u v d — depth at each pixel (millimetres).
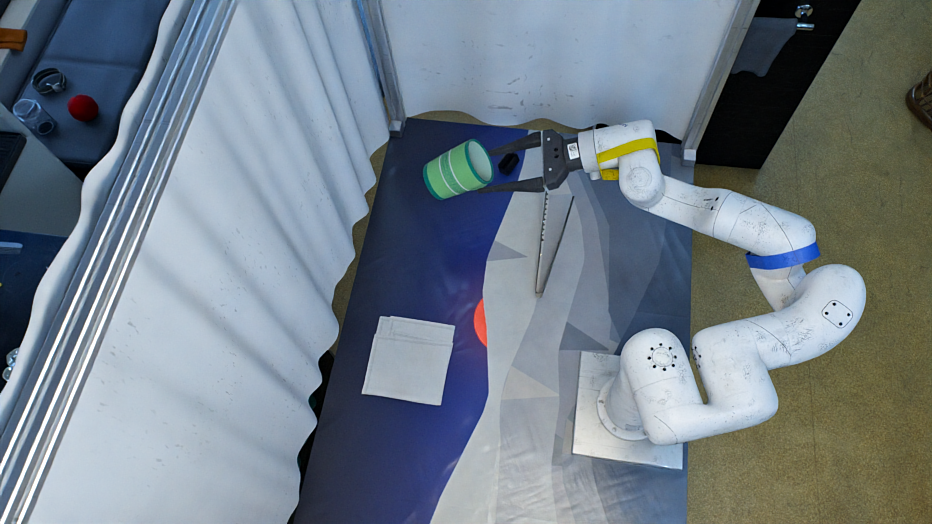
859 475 2029
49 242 1501
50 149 2092
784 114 2210
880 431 2080
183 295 827
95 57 2242
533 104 1581
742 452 2070
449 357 1386
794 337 1039
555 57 1443
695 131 1503
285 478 1218
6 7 2354
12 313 1431
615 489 1269
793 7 1833
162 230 773
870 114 2573
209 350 898
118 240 616
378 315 1437
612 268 1460
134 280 719
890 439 2069
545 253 1482
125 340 732
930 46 2696
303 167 1151
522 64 1447
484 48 1417
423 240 1509
